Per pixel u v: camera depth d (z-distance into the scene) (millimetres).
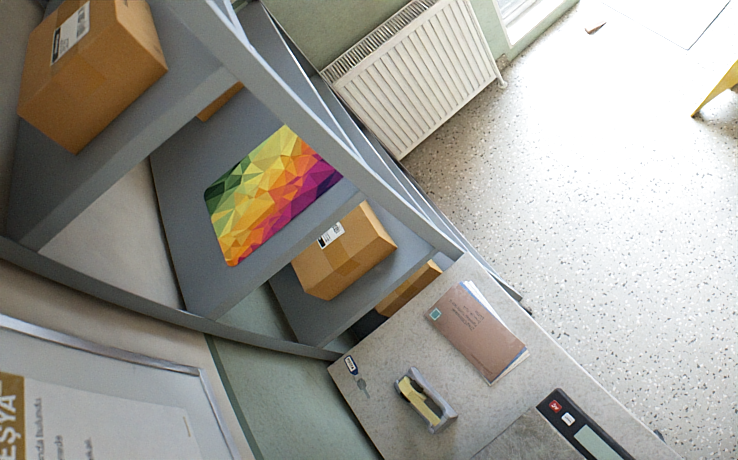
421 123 1969
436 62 1872
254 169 806
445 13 1790
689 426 1127
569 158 1973
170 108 458
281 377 710
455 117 2259
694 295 1446
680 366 1281
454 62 1945
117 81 458
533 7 2526
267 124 882
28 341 300
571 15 2559
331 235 948
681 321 1392
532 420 692
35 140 475
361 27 1708
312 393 748
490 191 1943
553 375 784
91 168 415
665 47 2264
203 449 397
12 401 235
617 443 648
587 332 1445
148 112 461
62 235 478
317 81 1439
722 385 1195
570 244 1703
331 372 849
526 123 2149
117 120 464
